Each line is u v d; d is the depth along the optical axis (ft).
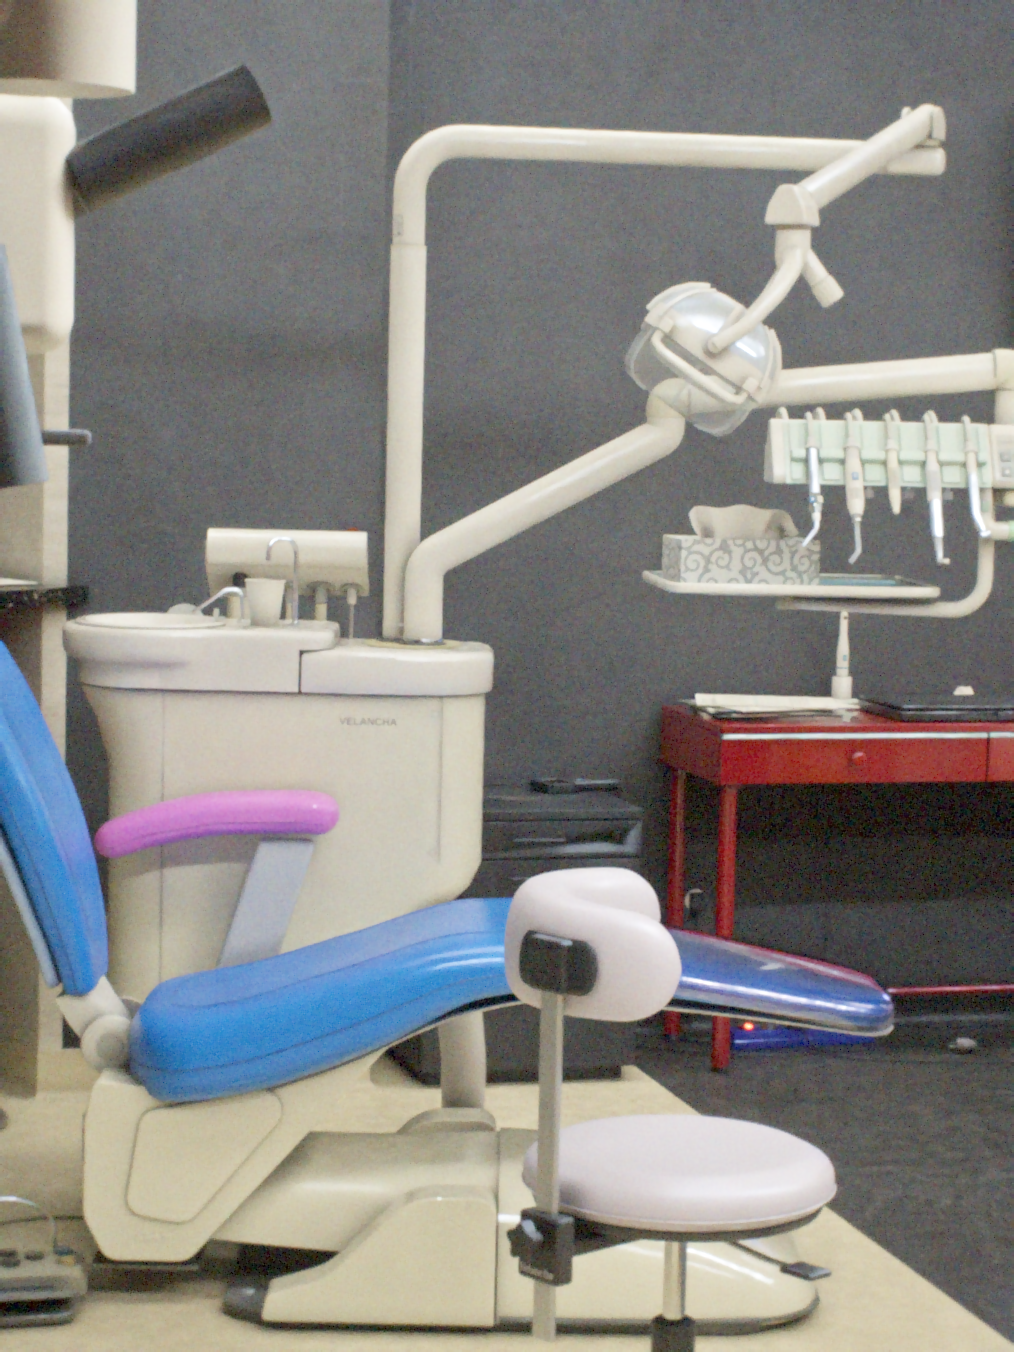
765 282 21.382
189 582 19.131
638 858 19.994
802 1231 16.568
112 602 19.012
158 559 19.063
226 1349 14.269
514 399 20.972
